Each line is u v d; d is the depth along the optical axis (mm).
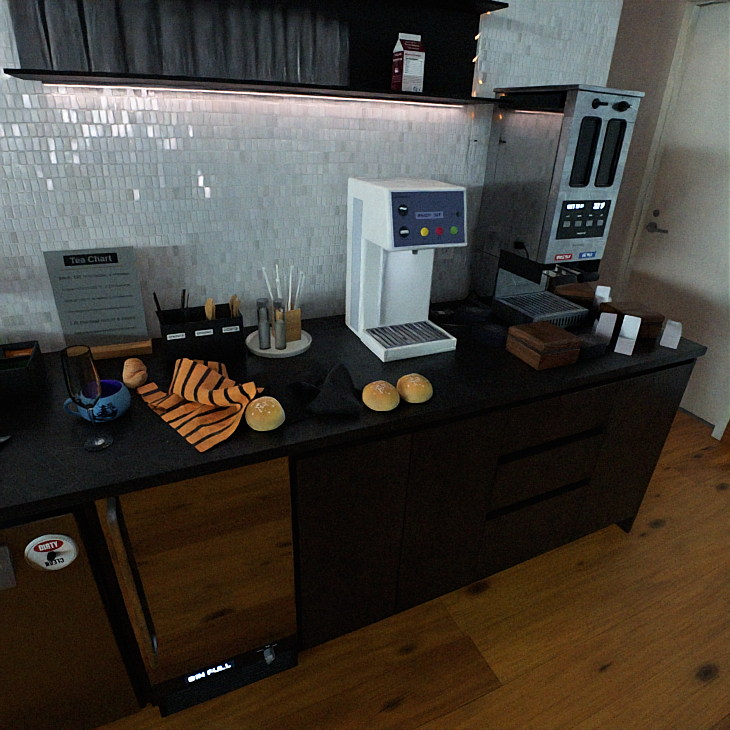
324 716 1318
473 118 1581
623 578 1774
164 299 1434
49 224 1229
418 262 1483
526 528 1613
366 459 1161
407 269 1477
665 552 1891
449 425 1233
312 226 1531
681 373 1618
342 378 1164
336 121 1425
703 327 2708
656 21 2568
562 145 1347
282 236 1504
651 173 2793
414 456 1228
